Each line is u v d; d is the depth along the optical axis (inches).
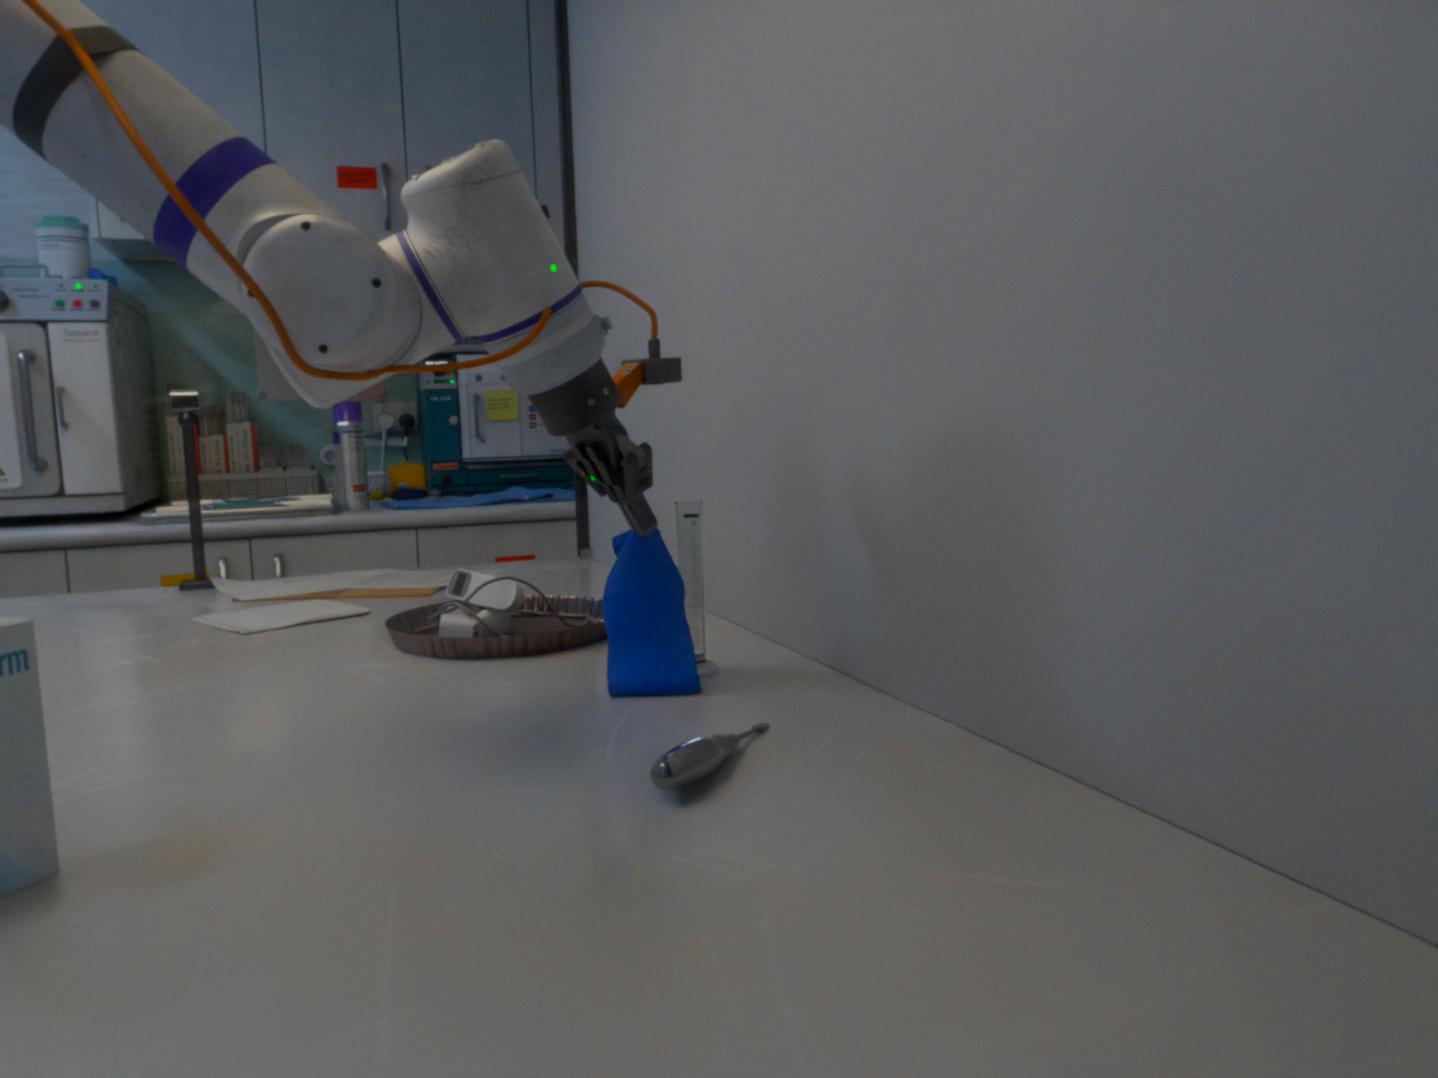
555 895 22.70
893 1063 16.52
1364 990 18.20
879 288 36.86
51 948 20.96
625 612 39.80
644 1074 16.41
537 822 26.87
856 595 39.98
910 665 36.62
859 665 40.13
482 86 101.02
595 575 69.52
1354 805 20.98
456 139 100.71
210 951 20.67
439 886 23.30
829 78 39.22
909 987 18.69
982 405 31.68
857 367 38.71
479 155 33.28
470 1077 16.45
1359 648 20.65
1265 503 22.47
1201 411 23.92
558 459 110.78
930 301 33.92
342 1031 17.80
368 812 27.89
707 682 40.61
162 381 105.69
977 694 32.95
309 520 86.46
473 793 29.11
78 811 28.55
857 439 39.08
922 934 20.57
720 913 21.67
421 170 99.94
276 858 25.06
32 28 26.72
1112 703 27.28
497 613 49.47
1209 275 23.45
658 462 61.80
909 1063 16.51
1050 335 28.58
